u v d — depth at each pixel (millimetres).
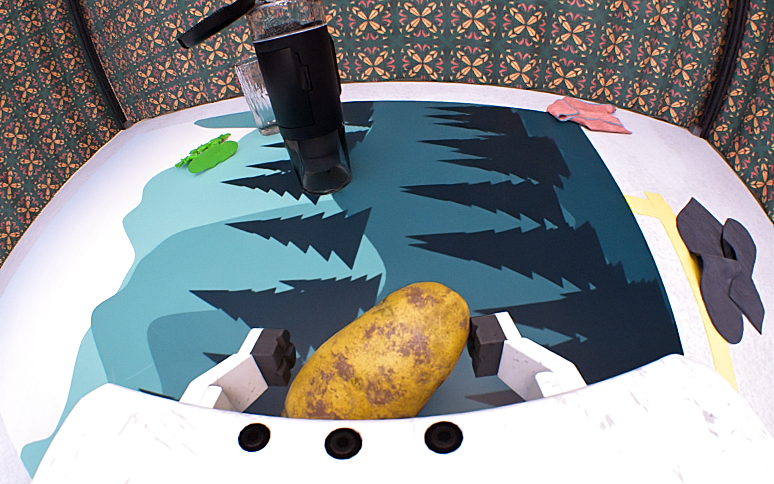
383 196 323
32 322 233
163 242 313
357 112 488
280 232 301
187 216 342
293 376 198
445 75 564
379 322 95
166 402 60
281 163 396
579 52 439
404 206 309
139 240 323
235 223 320
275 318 233
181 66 619
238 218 325
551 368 70
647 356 166
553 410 51
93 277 285
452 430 51
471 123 428
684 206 271
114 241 331
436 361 89
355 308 234
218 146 412
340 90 281
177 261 288
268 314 236
